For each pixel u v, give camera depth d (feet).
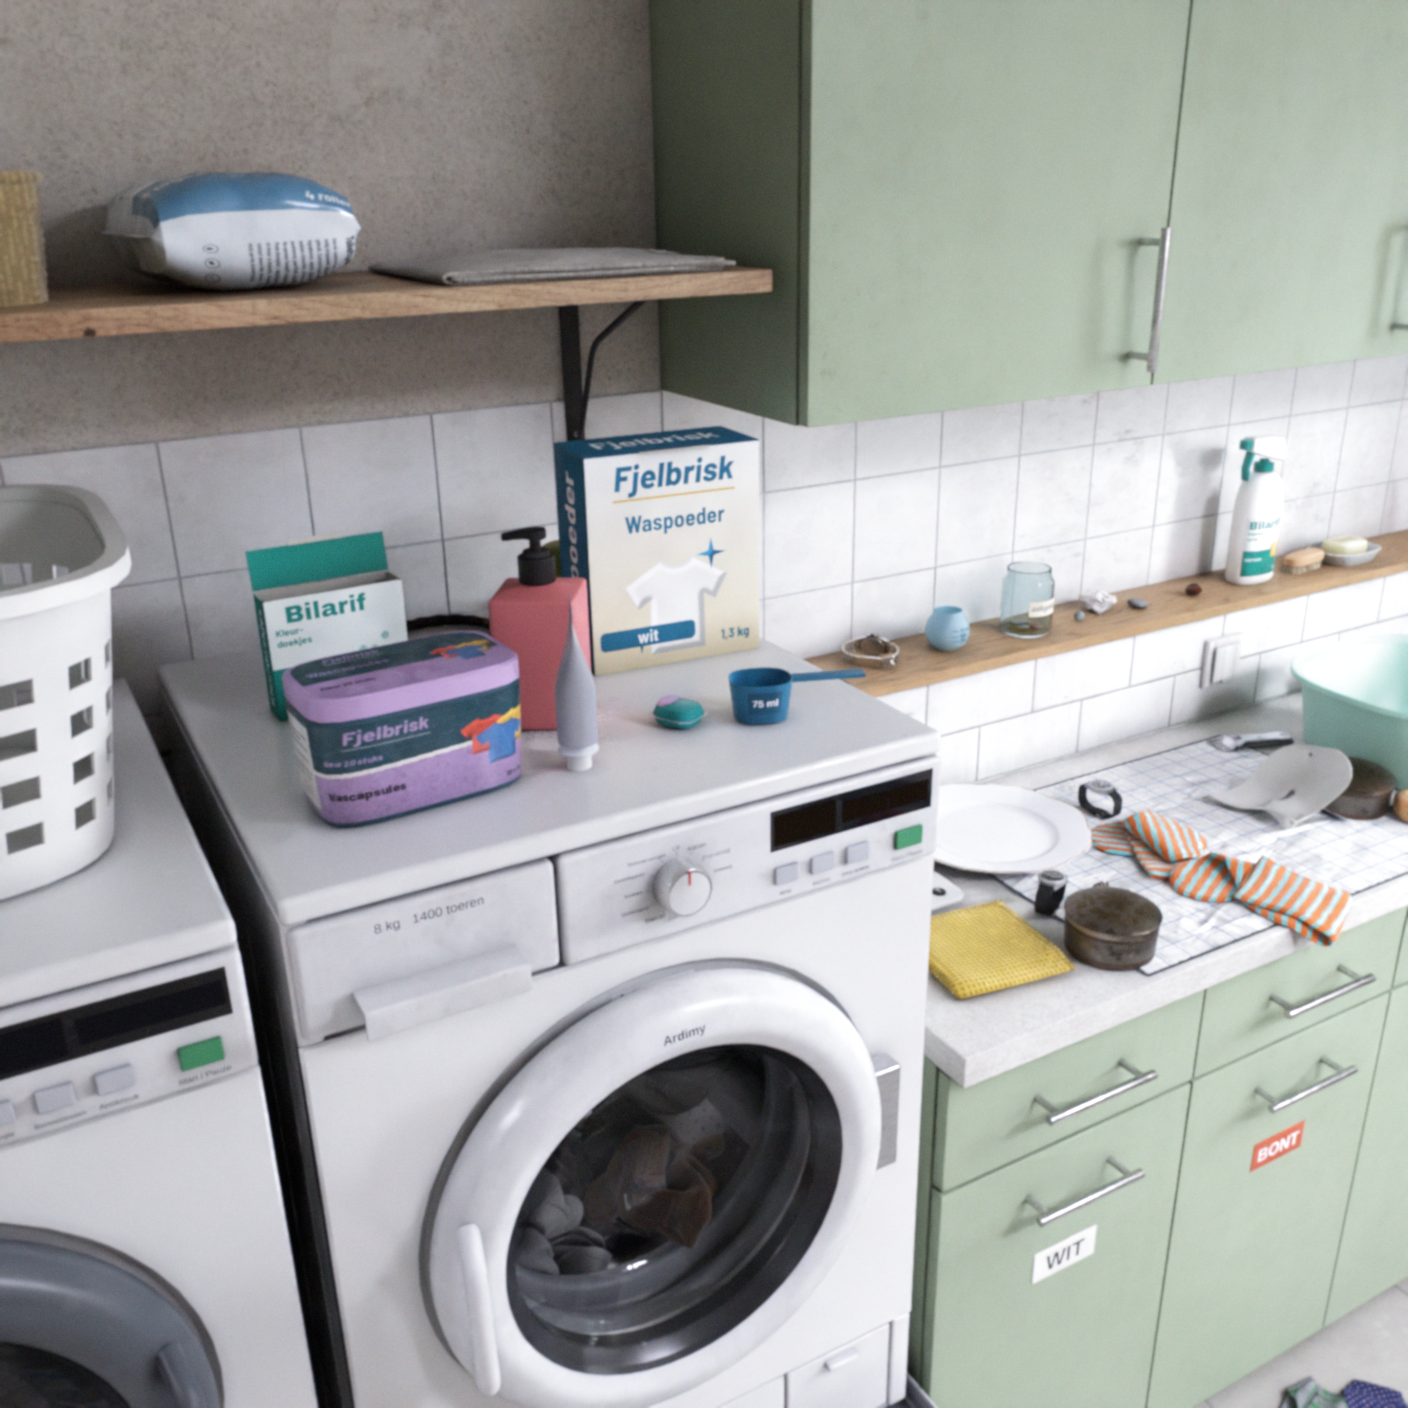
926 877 4.172
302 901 3.148
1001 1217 5.027
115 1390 3.173
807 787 3.833
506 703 3.583
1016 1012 4.740
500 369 5.133
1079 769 6.634
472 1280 3.437
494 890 3.390
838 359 4.572
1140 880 5.587
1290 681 7.489
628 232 5.212
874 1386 4.898
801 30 4.200
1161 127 4.944
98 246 4.341
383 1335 3.687
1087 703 6.719
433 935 3.344
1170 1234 5.679
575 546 4.433
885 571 6.361
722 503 4.474
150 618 4.777
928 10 4.319
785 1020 3.851
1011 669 6.378
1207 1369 6.215
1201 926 5.244
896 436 6.143
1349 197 5.550
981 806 6.196
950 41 4.395
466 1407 3.925
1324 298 5.670
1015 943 5.053
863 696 4.273
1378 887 5.509
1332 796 5.940
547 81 4.877
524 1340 3.770
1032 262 4.848
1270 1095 5.581
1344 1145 6.180
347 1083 3.373
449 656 3.600
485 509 5.270
